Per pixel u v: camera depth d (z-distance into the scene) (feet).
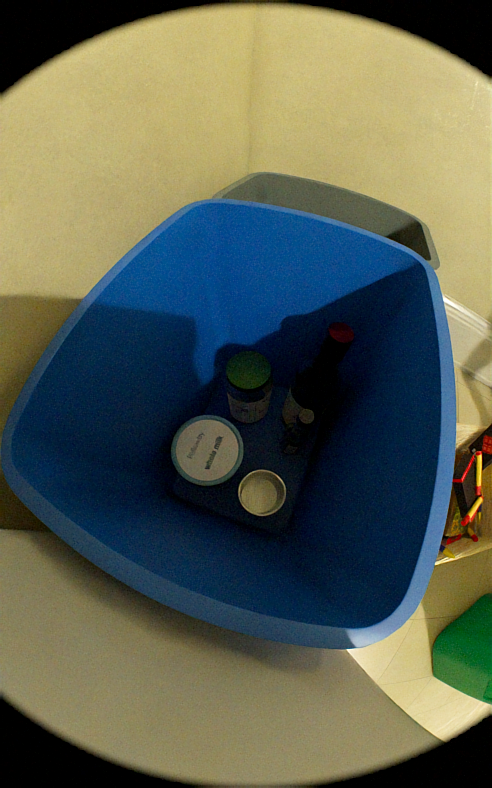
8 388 0.517
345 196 1.187
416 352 0.686
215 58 0.321
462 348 1.916
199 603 0.316
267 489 1.609
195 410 1.644
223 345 1.692
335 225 0.783
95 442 0.767
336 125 0.847
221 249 1.053
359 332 1.209
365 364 1.206
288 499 1.597
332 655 0.351
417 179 0.960
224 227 0.943
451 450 0.437
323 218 0.797
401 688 0.768
